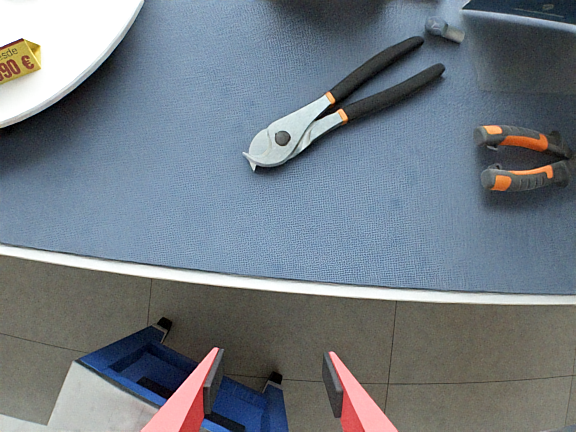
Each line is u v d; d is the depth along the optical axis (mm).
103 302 913
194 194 362
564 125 397
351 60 391
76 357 887
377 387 919
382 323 944
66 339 892
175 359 709
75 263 349
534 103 398
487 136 355
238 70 382
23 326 888
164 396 644
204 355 910
